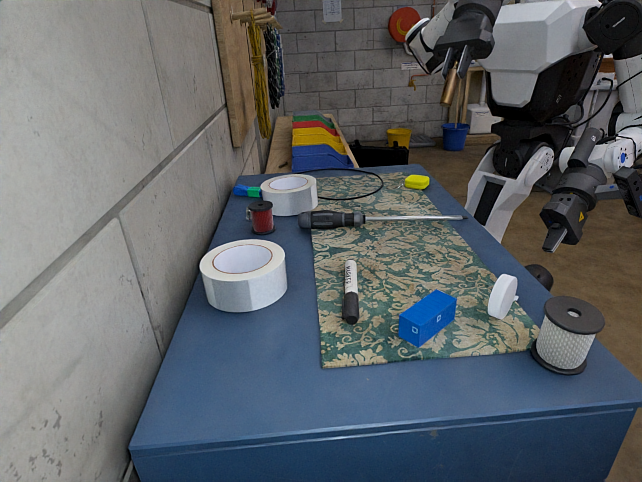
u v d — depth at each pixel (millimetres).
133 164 452
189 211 656
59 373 296
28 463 258
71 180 329
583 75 1114
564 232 849
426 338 440
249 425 360
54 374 290
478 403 370
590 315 380
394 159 3073
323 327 473
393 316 485
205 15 886
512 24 1052
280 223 755
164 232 535
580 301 397
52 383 287
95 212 363
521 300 507
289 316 500
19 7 282
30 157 282
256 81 1166
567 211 824
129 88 457
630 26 899
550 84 1065
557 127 1229
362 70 4855
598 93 2913
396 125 5179
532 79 1072
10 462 244
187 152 670
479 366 411
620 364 404
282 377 410
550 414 365
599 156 870
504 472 400
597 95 2920
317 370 416
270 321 493
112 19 427
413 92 5010
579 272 2244
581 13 979
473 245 643
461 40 797
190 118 705
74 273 323
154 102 534
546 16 986
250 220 768
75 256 333
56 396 291
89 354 336
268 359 434
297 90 4900
